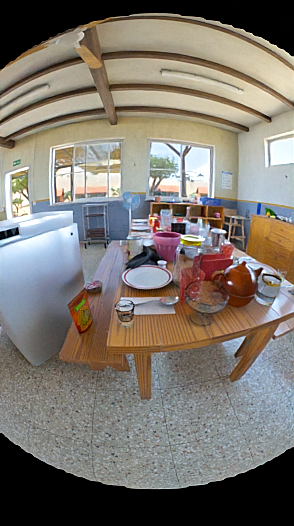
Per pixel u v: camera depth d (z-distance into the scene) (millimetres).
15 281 592
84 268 2290
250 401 530
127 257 809
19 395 417
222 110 2032
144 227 1534
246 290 385
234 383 693
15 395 398
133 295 497
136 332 348
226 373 783
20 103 1033
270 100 1198
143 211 3413
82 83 1199
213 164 3246
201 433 399
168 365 894
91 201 3162
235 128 2680
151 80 1362
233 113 2039
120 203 3295
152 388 721
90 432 373
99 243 3537
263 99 1258
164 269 646
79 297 637
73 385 659
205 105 1978
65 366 783
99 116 2425
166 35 391
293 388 478
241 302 400
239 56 515
